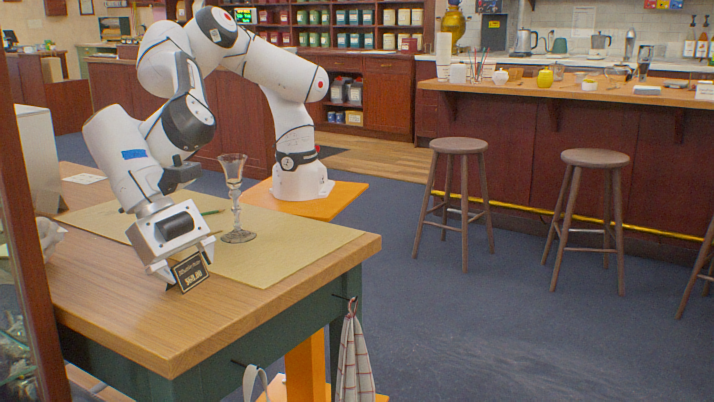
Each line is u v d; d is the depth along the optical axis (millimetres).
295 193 1686
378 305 2816
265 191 1786
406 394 2170
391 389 2199
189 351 830
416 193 4510
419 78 5742
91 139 974
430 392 2180
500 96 3537
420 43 6117
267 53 1515
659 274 3101
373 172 5110
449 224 3855
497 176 3694
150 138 1032
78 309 939
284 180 1689
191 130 1013
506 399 2136
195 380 892
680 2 4680
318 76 1550
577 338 2520
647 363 2333
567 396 2147
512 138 3564
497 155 3657
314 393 1911
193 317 909
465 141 3194
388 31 6459
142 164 978
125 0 8849
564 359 2372
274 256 1119
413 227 3811
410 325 2636
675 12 4876
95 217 1347
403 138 6241
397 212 4096
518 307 2784
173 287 1009
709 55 4746
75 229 1284
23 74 6758
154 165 997
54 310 964
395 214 4056
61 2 8504
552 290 2922
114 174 973
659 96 2872
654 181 3183
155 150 1037
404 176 4973
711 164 3002
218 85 4910
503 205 3539
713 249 3095
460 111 3719
